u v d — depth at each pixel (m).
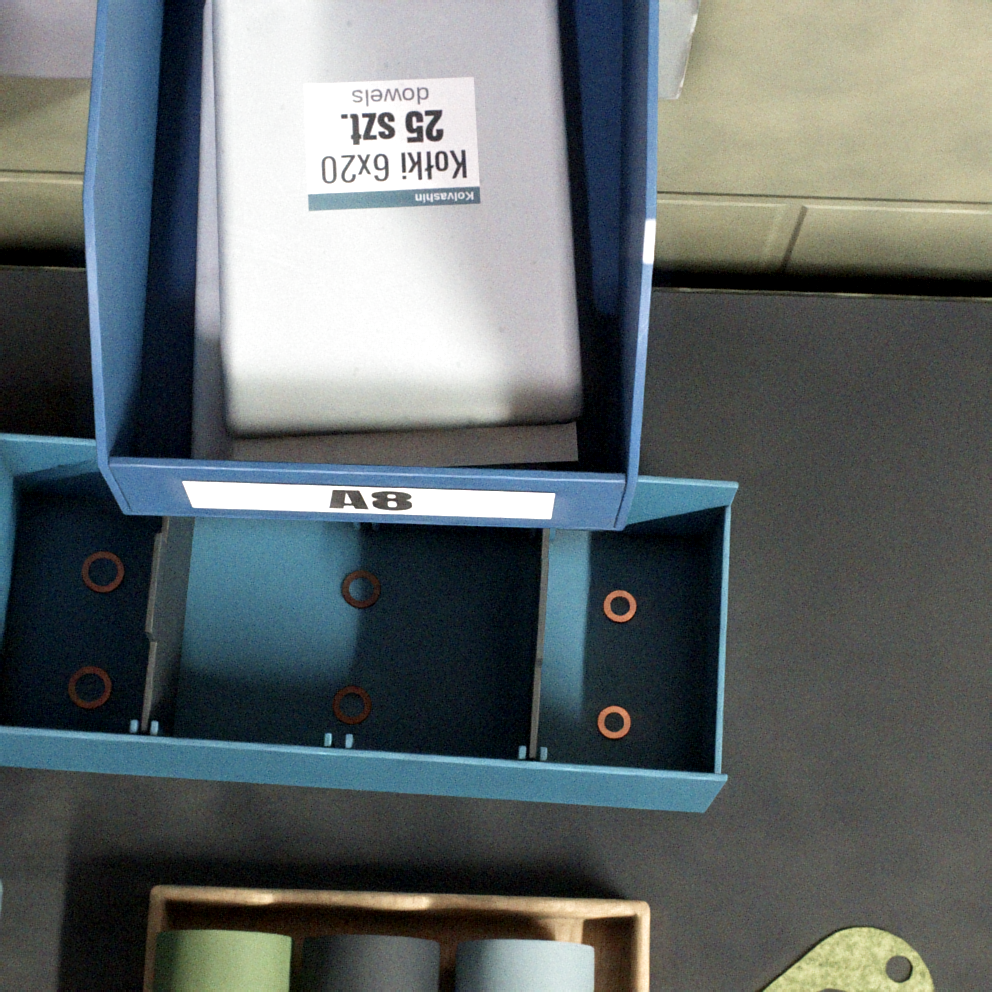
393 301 0.698
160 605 0.948
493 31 0.721
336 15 0.721
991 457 1.055
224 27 0.720
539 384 0.693
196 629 1.026
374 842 1.005
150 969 0.960
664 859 1.005
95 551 1.034
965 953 0.996
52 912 0.996
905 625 1.034
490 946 0.940
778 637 1.032
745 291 1.079
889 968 0.994
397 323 0.697
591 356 0.723
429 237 0.704
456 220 0.705
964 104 0.936
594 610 1.031
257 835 1.005
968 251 1.082
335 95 0.714
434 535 1.039
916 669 1.029
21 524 1.037
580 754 1.014
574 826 1.008
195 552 1.035
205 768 0.982
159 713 0.966
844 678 1.027
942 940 0.998
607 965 0.987
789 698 1.025
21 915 0.995
